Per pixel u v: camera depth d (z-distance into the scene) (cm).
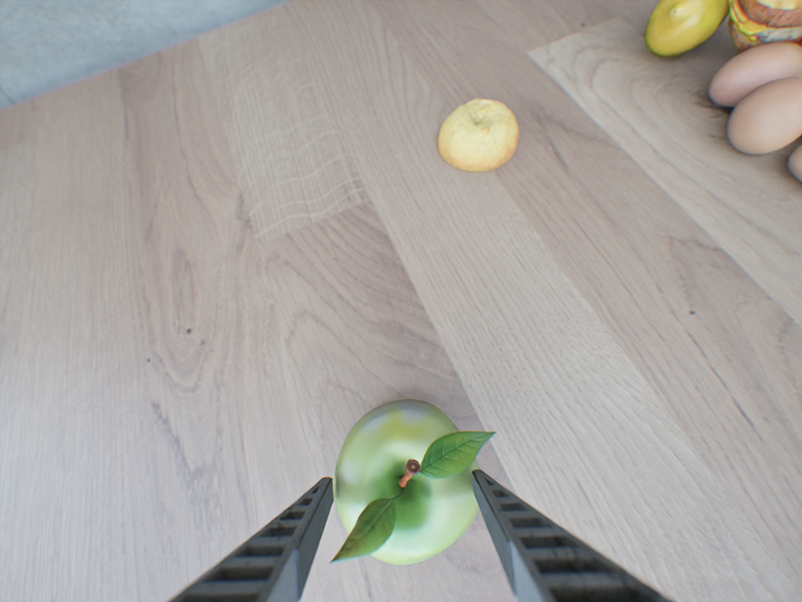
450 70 32.1
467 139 25.4
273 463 20.4
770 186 23.5
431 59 33.0
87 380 24.0
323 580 17.9
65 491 21.2
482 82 31.0
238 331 24.1
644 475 18.0
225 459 20.8
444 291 23.4
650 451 18.3
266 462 20.5
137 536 19.7
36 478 21.8
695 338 20.3
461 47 33.2
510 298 22.6
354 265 25.1
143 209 29.9
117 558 19.4
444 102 30.5
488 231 24.8
